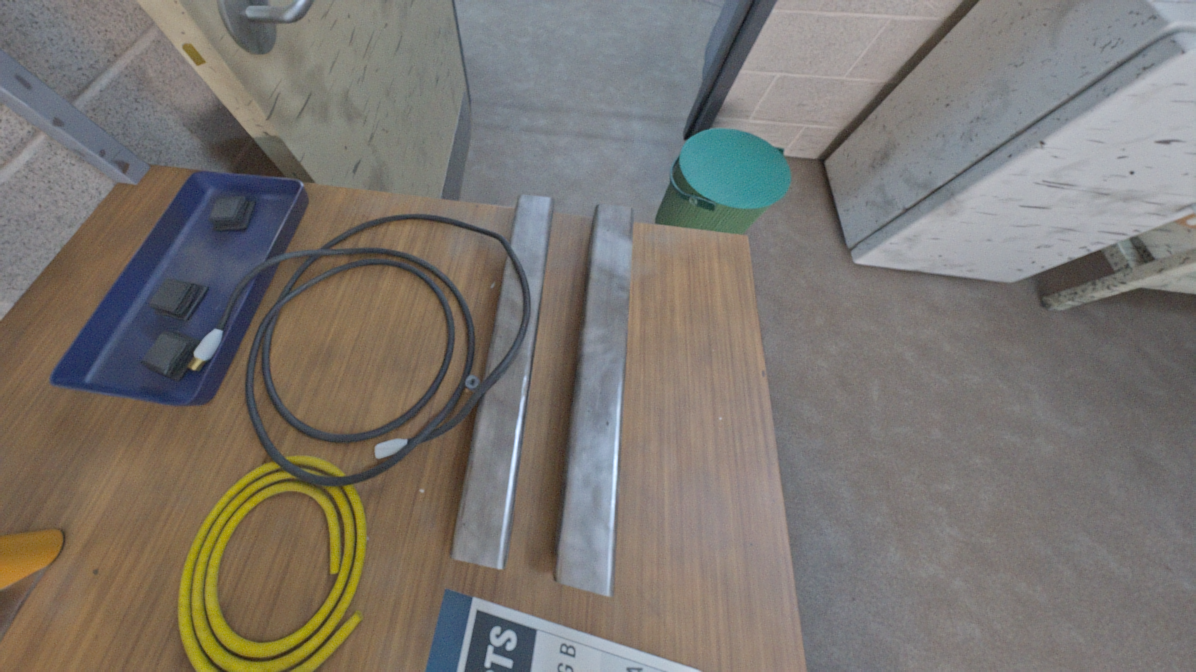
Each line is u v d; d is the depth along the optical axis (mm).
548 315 371
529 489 302
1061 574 931
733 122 1509
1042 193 929
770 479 298
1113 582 920
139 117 510
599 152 1657
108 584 285
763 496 293
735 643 255
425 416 332
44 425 343
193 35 386
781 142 1550
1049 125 815
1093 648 868
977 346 1197
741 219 1148
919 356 1190
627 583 272
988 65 954
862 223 1289
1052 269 1307
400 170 919
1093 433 1070
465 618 266
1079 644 872
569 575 246
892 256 1236
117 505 310
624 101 1804
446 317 370
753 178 1136
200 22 381
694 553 278
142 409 346
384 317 378
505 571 278
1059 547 956
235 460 322
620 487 300
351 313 382
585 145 1681
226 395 348
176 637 269
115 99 482
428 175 1137
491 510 265
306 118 555
